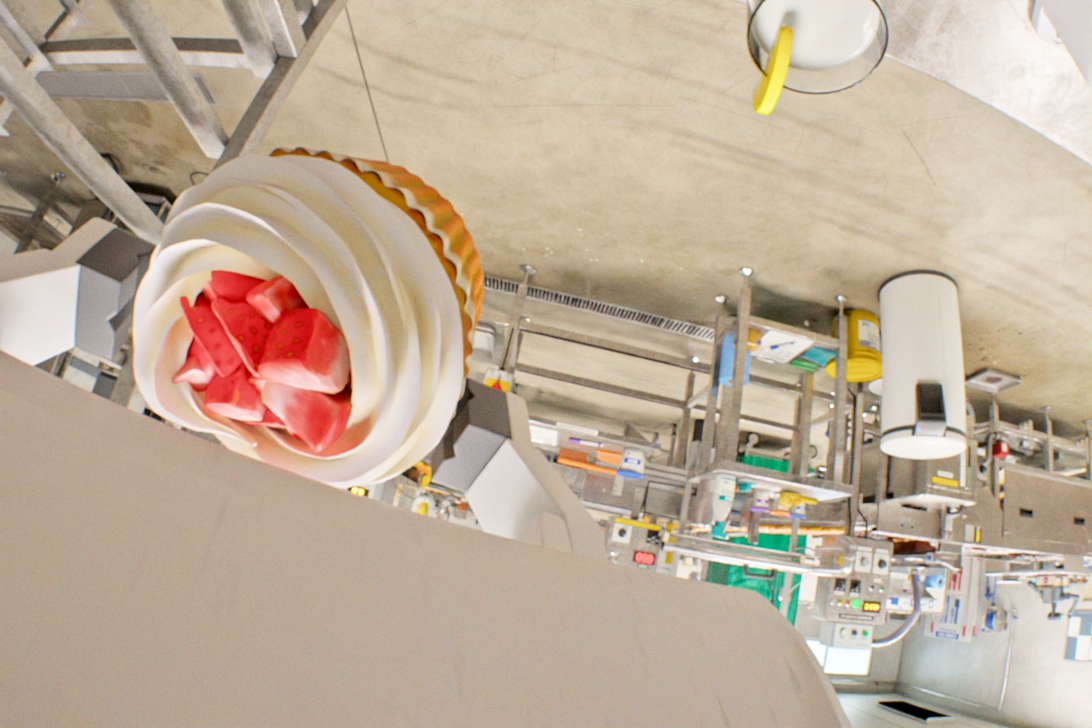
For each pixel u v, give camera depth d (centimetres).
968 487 210.0
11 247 398.1
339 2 59.1
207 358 8.3
